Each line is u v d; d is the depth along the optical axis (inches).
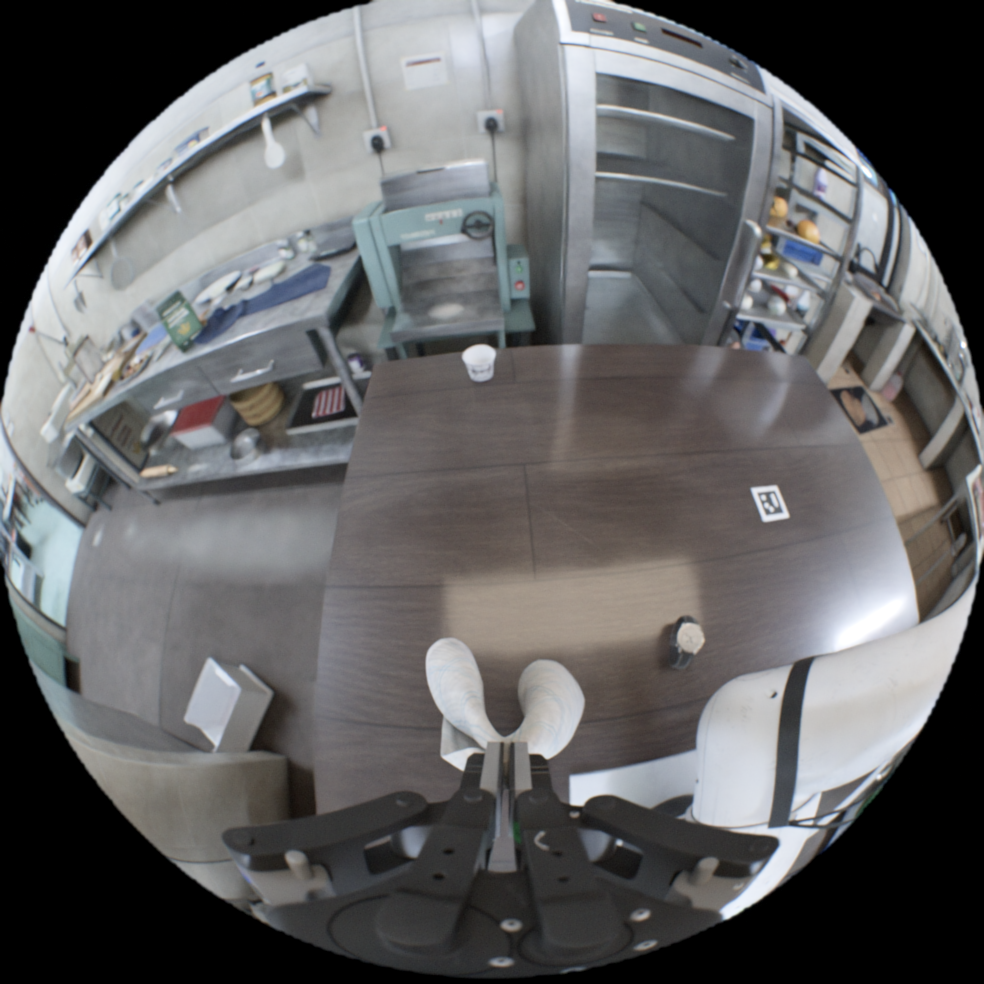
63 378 34.86
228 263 42.91
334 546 21.53
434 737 15.21
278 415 59.07
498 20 14.96
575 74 12.65
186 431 51.58
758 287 37.57
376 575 20.31
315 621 46.92
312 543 53.99
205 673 35.27
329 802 12.94
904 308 38.14
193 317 30.27
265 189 34.77
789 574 17.48
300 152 31.23
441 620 18.64
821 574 16.97
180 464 55.90
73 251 17.23
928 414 52.56
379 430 26.51
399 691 16.61
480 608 18.86
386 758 14.59
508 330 40.27
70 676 33.73
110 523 60.73
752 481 21.36
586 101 14.76
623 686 15.82
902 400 61.50
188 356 30.96
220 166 27.95
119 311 41.80
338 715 15.88
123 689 37.28
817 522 18.95
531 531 21.08
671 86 11.79
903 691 2.83
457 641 10.19
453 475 23.69
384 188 29.77
